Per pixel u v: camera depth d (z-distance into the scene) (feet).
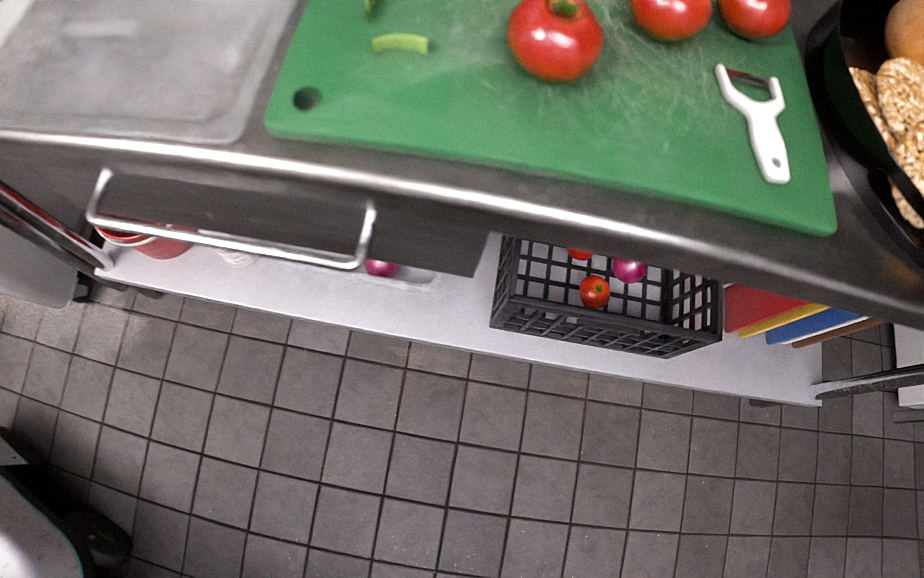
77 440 3.540
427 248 1.461
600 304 3.154
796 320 2.956
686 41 1.192
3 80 1.073
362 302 3.213
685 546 3.680
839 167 1.179
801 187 1.092
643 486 3.801
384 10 1.137
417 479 3.709
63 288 3.416
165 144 1.044
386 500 3.650
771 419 4.022
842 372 4.201
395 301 3.231
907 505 3.863
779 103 1.129
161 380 3.757
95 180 1.332
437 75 1.088
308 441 3.725
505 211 1.070
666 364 3.244
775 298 2.729
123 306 3.891
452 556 3.567
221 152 1.046
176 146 1.044
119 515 3.413
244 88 1.095
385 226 1.354
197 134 1.054
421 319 3.211
